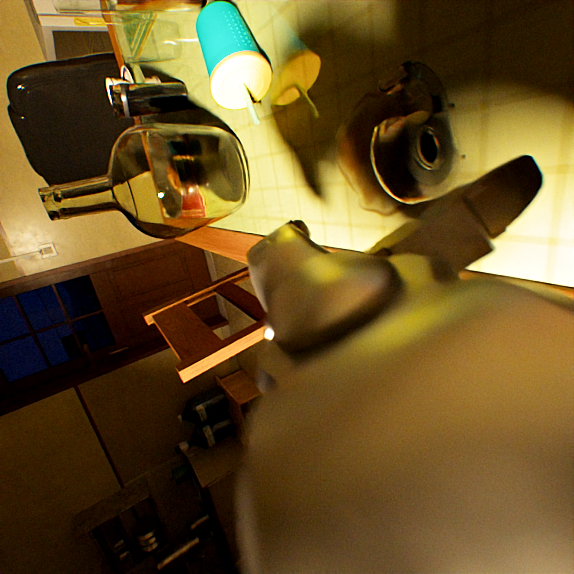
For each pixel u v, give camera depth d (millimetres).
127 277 3081
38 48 2282
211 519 3195
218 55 389
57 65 1042
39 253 2528
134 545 3448
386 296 72
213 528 3248
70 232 2611
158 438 3388
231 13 403
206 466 3327
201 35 412
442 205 139
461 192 139
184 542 3595
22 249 2480
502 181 140
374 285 72
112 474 3223
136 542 3324
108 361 3095
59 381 2906
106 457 3155
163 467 3482
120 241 2807
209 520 3394
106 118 1253
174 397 3379
